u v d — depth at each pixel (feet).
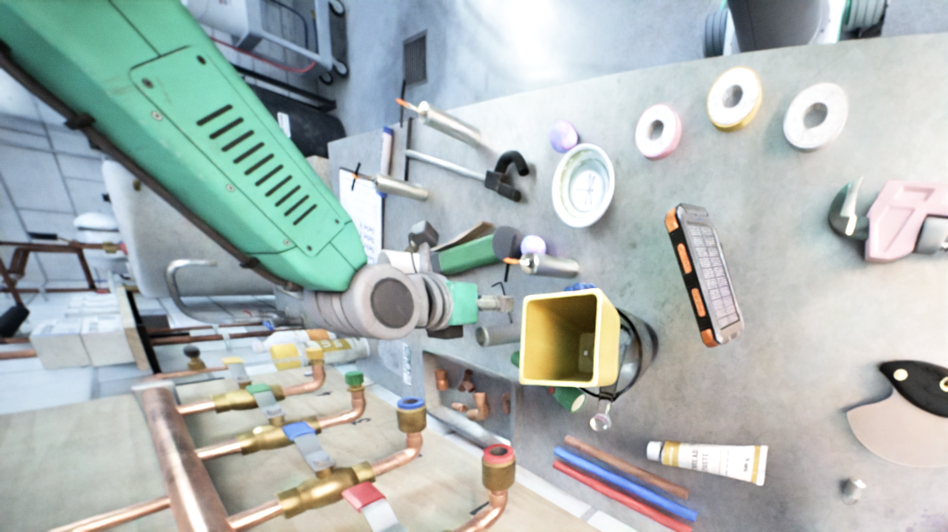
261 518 0.771
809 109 0.877
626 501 1.608
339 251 0.789
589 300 0.957
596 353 0.889
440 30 5.025
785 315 1.072
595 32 3.773
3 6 0.329
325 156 7.130
